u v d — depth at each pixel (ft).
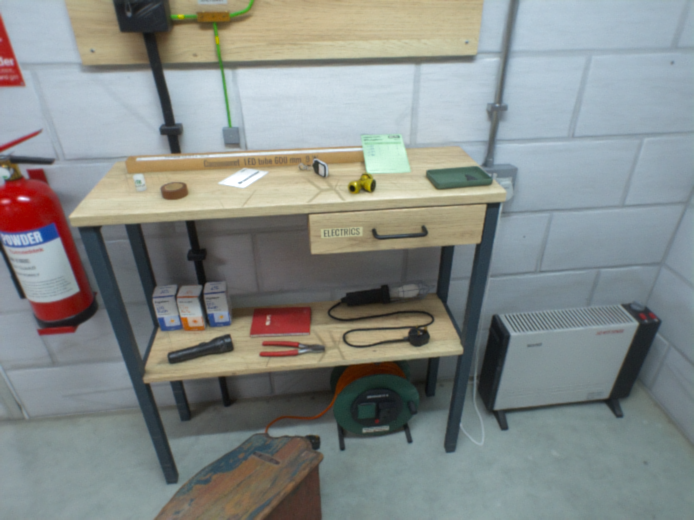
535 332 4.591
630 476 4.622
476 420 5.209
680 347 5.035
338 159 3.787
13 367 4.869
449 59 3.795
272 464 3.909
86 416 5.289
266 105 3.802
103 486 4.567
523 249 4.867
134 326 4.782
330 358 4.018
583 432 5.065
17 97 3.551
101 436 5.059
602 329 4.675
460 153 3.990
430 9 3.523
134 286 4.536
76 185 3.958
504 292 5.140
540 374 4.915
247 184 3.434
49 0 3.259
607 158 4.431
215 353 4.080
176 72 3.594
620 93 4.110
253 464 4.020
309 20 3.463
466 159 3.863
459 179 3.468
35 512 4.350
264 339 4.231
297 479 3.599
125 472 4.693
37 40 3.375
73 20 3.285
